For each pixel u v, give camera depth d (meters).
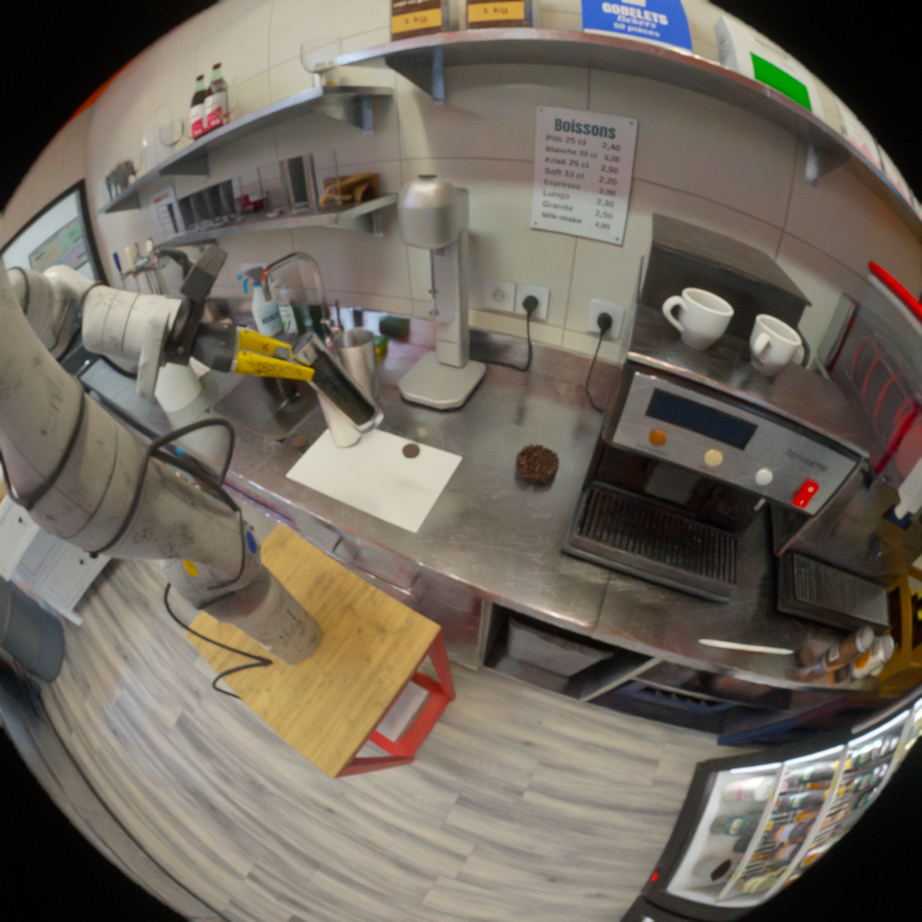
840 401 0.330
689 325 0.356
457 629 0.928
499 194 0.729
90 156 0.832
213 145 0.682
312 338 0.398
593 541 0.610
